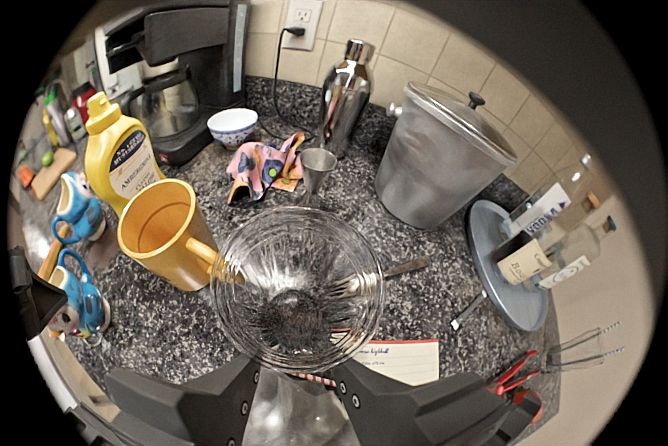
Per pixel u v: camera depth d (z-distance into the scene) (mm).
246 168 233
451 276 275
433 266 277
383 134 397
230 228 229
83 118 213
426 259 278
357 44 192
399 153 248
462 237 336
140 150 126
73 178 83
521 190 382
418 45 234
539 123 244
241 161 233
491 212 430
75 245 114
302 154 214
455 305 246
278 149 292
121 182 108
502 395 162
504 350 212
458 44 206
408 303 232
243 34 220
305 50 283
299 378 154
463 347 208
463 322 231
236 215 242
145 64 263
